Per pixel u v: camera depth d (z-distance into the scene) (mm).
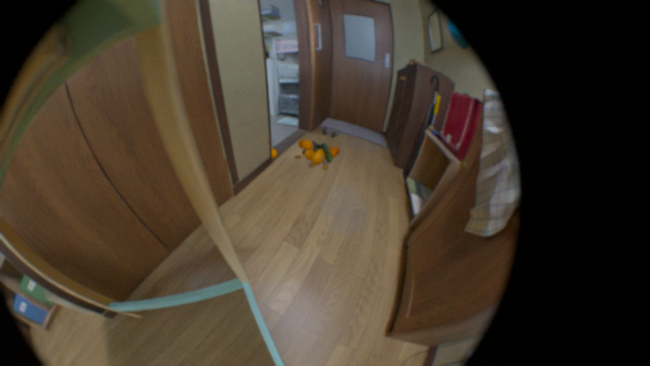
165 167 436
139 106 282
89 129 193
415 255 331
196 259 574
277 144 1219
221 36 326
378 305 341
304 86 1119
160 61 51
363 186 780
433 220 281
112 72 167
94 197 263
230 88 494
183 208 565
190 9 179
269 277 503
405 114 676
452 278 107
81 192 224
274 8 840
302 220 665
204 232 669
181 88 352
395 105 941
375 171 878
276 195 794
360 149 1116
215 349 323
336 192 768
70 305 209
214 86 431
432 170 512
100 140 232
